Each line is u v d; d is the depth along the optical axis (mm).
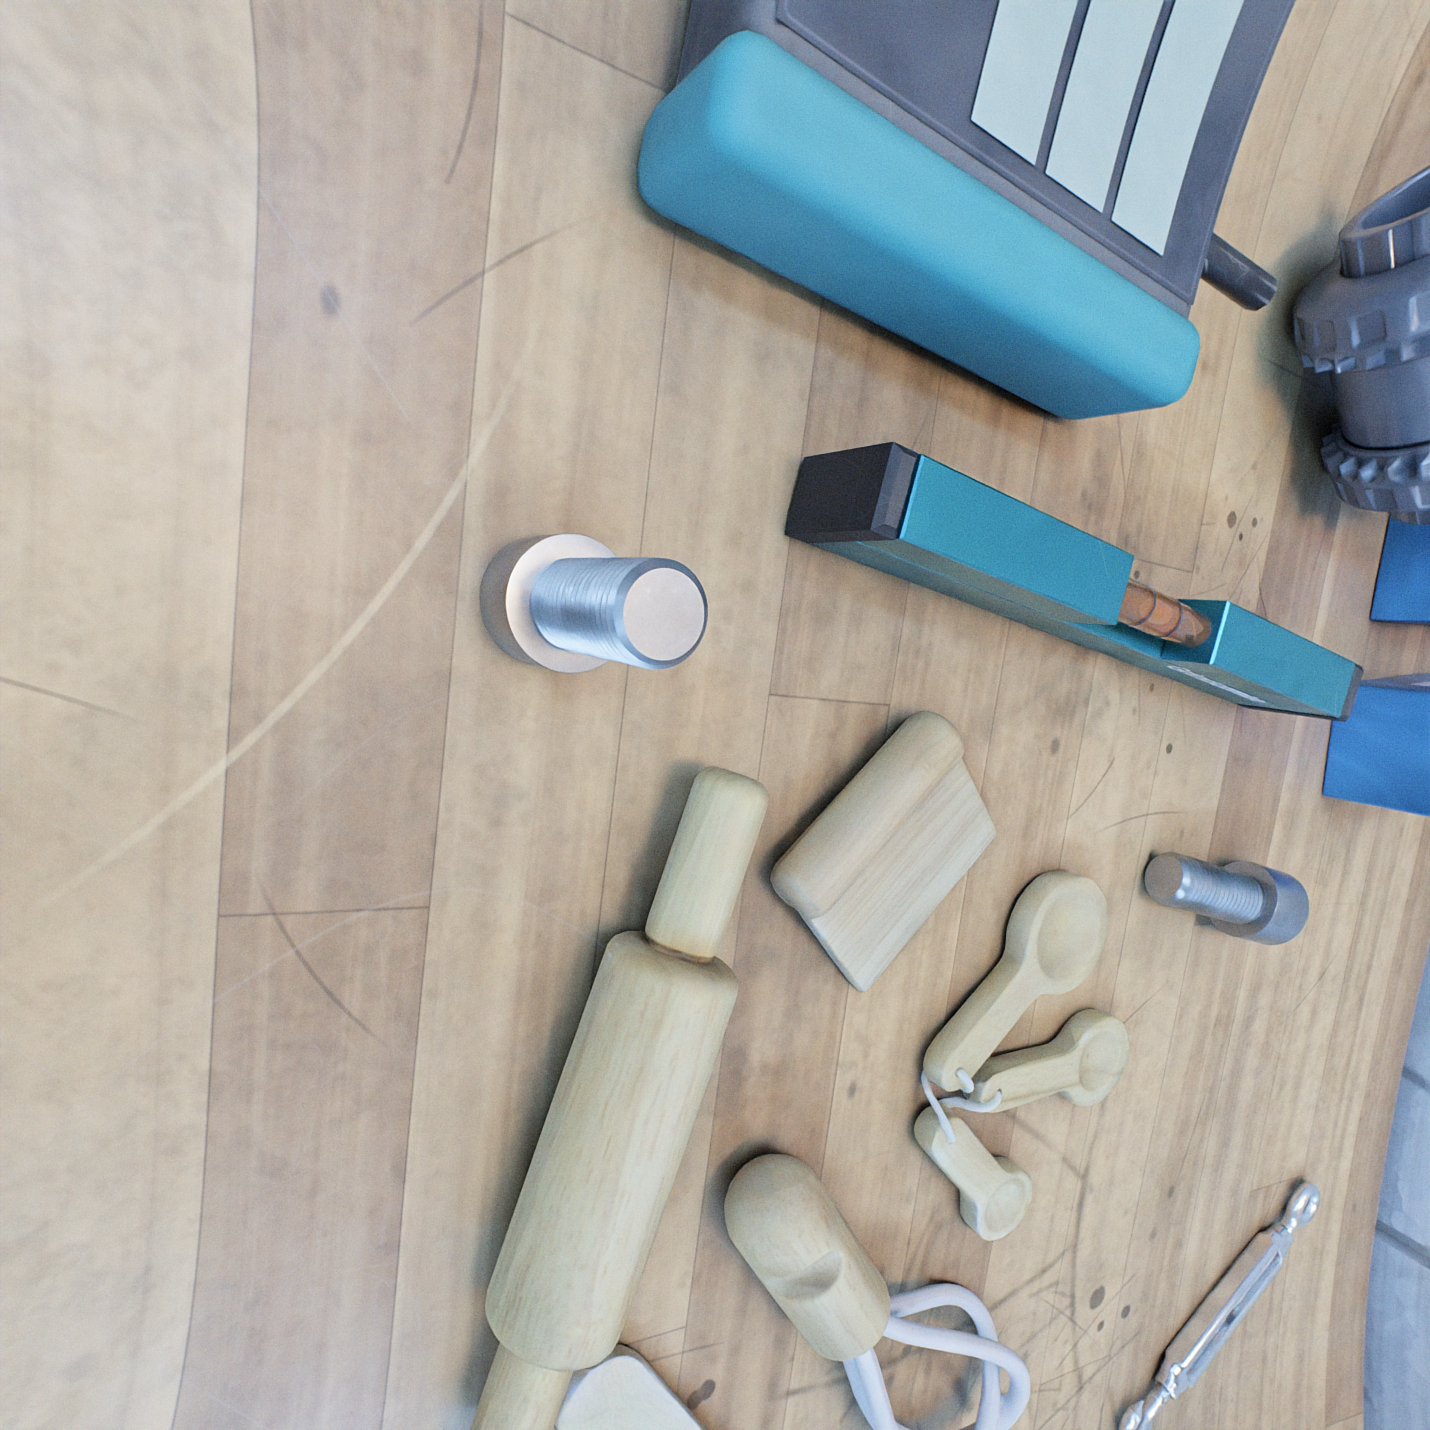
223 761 193
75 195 167
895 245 204
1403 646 421
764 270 234
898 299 228
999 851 313
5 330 165
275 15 177
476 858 223
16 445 168
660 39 211
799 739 264
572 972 241
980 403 275
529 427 212
